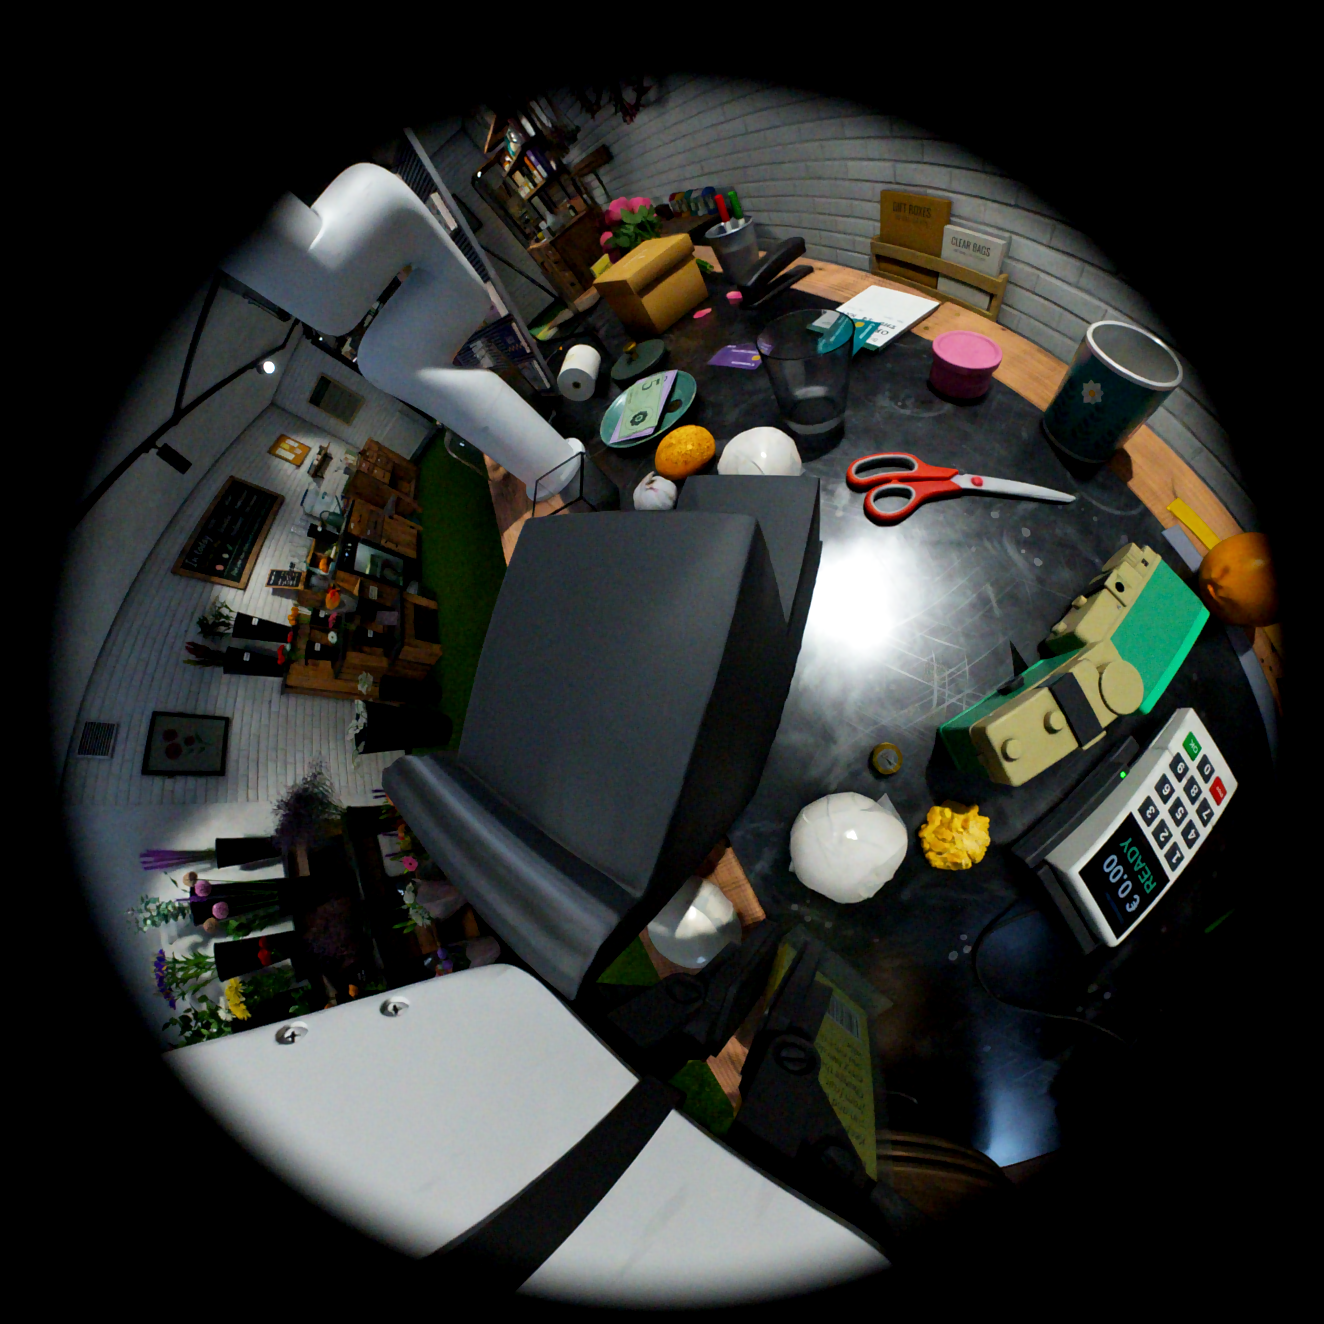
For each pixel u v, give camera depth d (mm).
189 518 1163
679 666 70
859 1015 172
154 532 858
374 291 131
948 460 202
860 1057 133
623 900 65
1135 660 101
